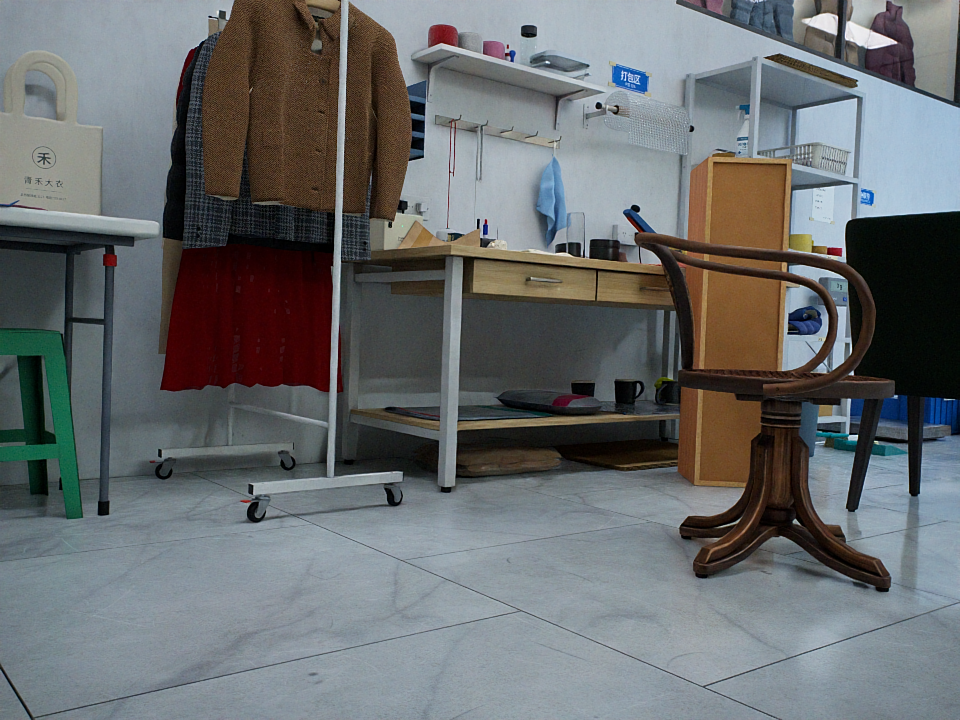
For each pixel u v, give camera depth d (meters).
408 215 3.107
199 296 2.646
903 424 4.720
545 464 3.202
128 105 2.792
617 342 4.159
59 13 2.664
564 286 2.993
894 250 2.520
